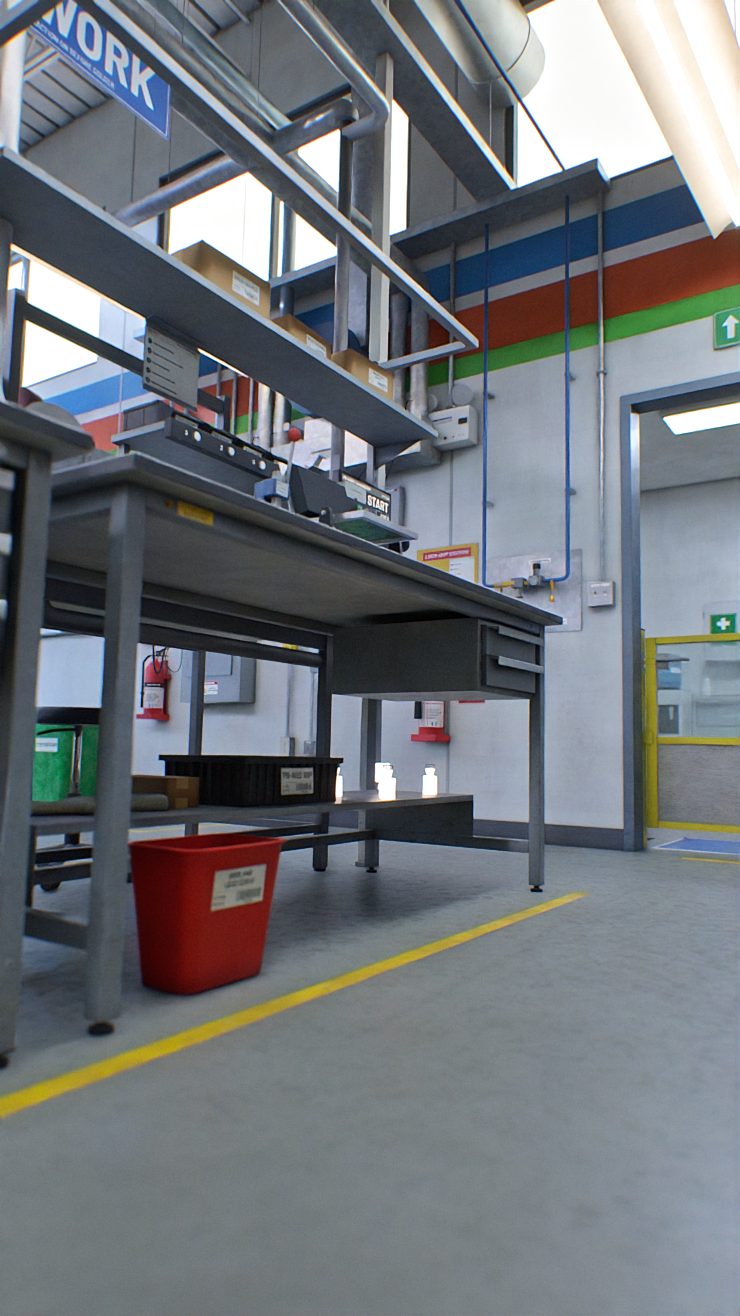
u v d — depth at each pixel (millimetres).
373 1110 1047
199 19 6009
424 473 4777
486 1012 1452
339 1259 740
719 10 2630
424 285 4710
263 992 1542
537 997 1548
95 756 5837
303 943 1937
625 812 3965
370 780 3110
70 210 1850
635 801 3965
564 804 4143
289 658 2999
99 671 6155
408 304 4950
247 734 5314
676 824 4001
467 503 4605
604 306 4278
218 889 1546
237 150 3673
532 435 4430
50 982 1577
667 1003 1528
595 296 4310
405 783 4649
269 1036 1308
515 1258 747
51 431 1198
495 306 4626
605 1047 1291
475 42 4280
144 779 1956
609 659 4089
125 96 2402
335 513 2366
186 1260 734
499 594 2424
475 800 4407
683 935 2112
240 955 1607
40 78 6574
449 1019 1410
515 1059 1232
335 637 2757
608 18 2649
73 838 2783
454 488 4659
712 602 6878
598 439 4228
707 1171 911
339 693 2726
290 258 5295
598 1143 971
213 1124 999
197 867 1504
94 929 1315
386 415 2944
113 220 1904
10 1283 697
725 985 1657
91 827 1576
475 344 3056
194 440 2138
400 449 3201
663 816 4050
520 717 4314
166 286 2147
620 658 4060
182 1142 952
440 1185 870
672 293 4092
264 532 1657
